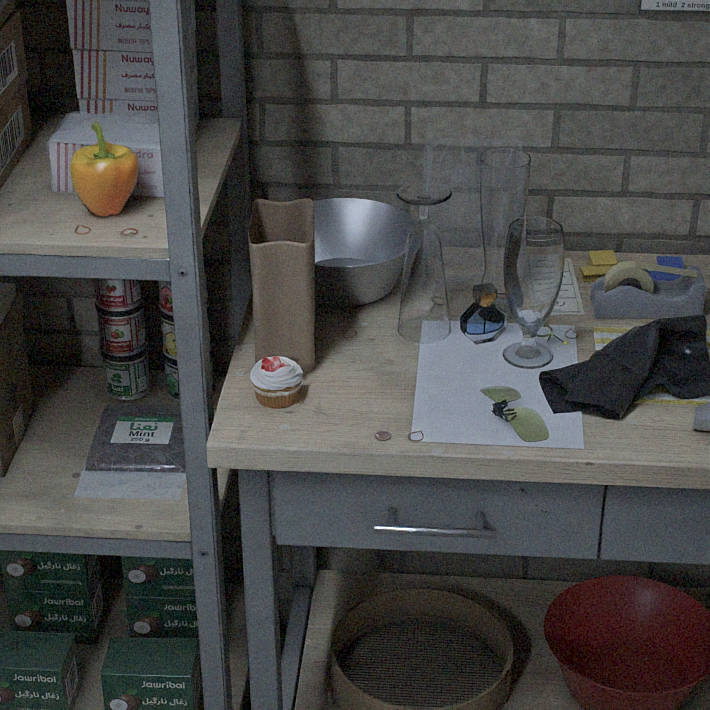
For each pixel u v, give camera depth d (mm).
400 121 2192
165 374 2347
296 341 1936
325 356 1997
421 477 1845
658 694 2183
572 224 2255
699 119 2153
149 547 2079
